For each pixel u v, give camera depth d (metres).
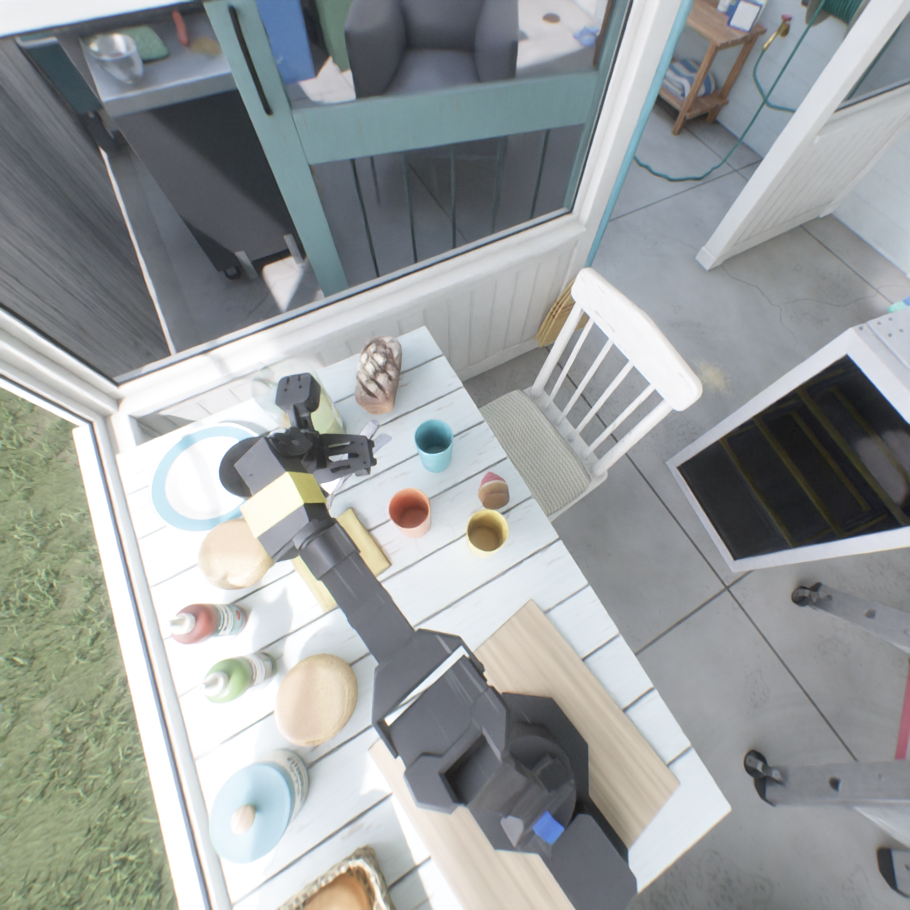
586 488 1.116
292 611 0.716
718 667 1.384
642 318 0.780
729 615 1.451
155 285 1.905
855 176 2.104
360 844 0.598
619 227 2.201
